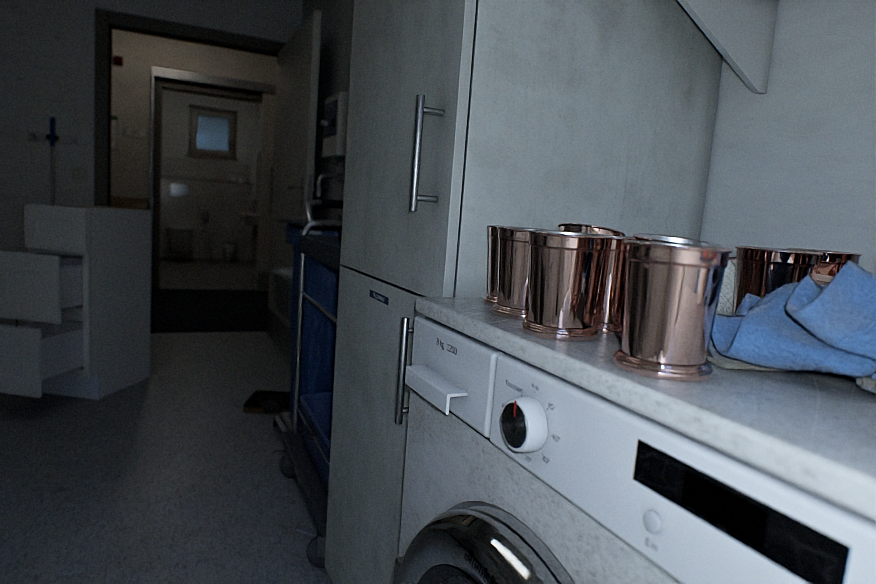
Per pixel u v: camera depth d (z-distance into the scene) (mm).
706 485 376
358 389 1217
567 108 909
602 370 475
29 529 1638
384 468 1077
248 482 2017
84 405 2610
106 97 3632
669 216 1034
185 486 1954
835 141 863
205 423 2512
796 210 916
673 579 408
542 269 585
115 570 1492
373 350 1137
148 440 2294
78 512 1745
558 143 912
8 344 2338
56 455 2104
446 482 719
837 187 860
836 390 462
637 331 472
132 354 2924
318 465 1790
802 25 908
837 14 861
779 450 336
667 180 1019
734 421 368
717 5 883
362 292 1200
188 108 8730
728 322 533
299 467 1802
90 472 1998
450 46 854
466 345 669
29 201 3551
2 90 3413
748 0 908
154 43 5565
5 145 3458
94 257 2595
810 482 319
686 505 390
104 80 3613
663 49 973
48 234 2554
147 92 5602
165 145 8674
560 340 580
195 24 3791
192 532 1690
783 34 936
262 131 6043
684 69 999
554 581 505
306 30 3216
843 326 437
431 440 759
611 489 455
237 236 9101
